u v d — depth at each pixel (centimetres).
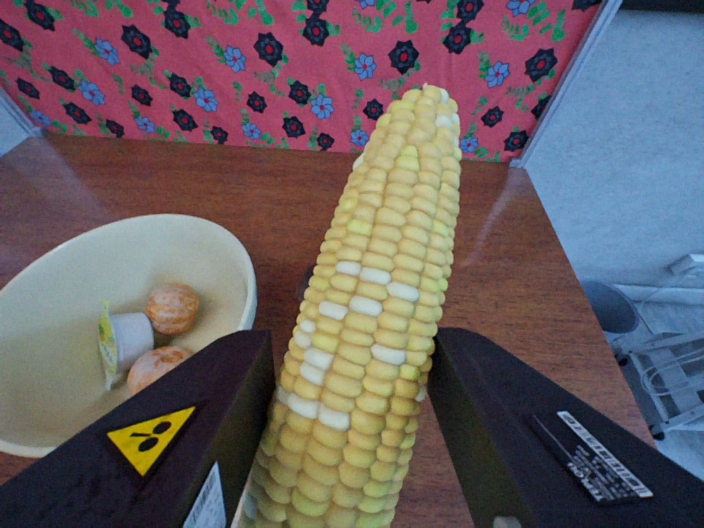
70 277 33.7
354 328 7.7
